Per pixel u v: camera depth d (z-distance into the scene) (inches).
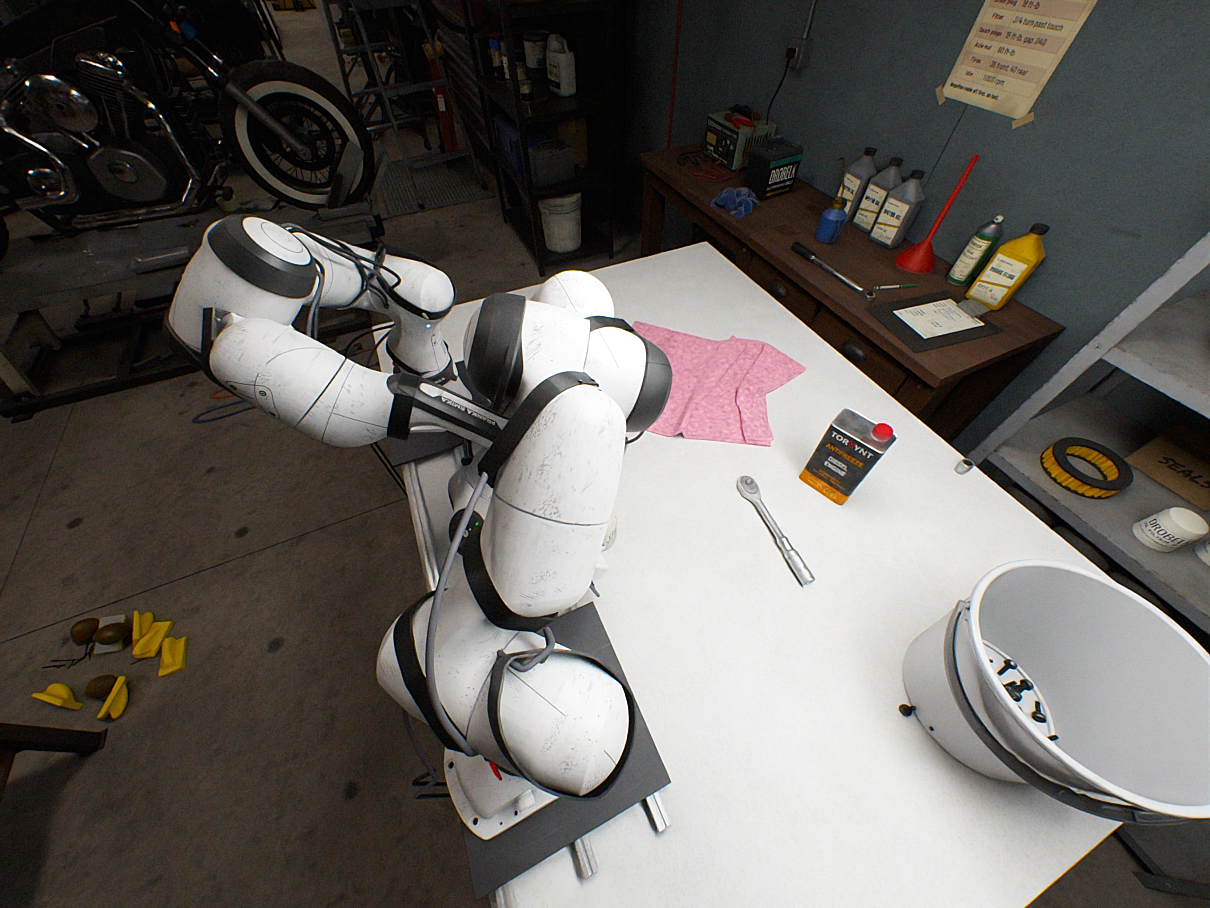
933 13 54.40
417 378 23.09
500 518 14.36
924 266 59.59
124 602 69.39
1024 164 51.41
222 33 210.32
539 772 14.43
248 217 20.11
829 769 26.80
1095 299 49.85
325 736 58.27
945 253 62.00
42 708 60.75
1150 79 41.63
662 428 43.17
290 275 20.43
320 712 59.94
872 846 24.71
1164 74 40.86
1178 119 40.97
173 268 85.44
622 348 17.06
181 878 50.34
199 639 65.88
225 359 19.06
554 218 117.31
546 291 19.38
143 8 67.67
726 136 78.73
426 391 23.01
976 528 36.50
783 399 45.64
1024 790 26.18
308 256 21.62
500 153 124.74
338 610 68.22
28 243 91.36
